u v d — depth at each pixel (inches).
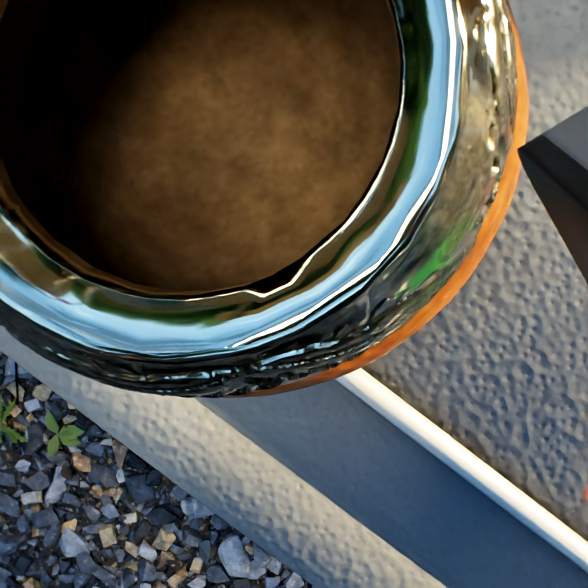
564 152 2.08
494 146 4.38
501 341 8.75
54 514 40.65
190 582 40.87
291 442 9.06
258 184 7.41
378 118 7.03
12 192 4.65
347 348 4.61
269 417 9.03
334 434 9.02
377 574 9.26
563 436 8.88
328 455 9.07
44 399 39.82
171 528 40.34
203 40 7.03
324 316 4.30
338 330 4.43
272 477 9.14
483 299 8.68
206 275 7.06
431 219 4.24
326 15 6.83
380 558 9.23
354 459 9.06
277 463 9.14
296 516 9.20
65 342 4.45
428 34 4.05
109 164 6.97
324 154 7.30
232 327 4.35
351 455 9.05
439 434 8.75
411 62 4.15
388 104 6.93
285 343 4.38
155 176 7.20
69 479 40.01
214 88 7.25
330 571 9.29
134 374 4.57
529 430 8.89
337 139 7.25
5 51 5.71
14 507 40.59
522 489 9.00
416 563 9.26
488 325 8.73
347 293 4.26
